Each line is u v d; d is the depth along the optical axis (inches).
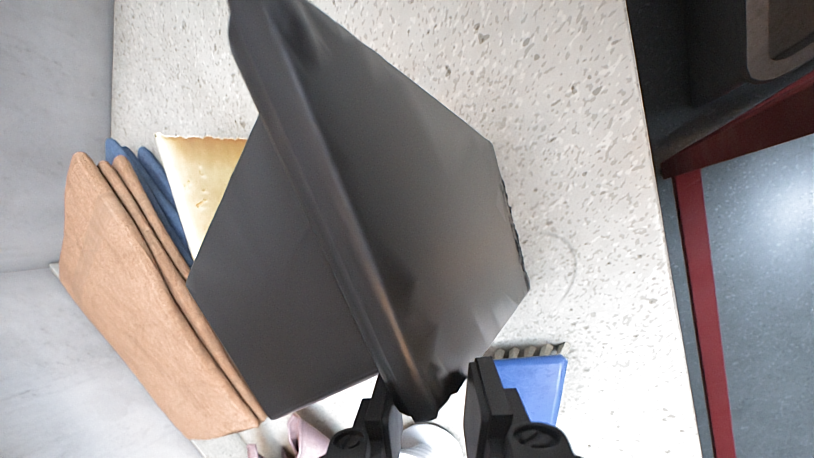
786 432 29.84
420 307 3.30
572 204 7.44
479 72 7.06
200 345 13.72
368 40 7.79
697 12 18.51
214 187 10.34
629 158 6.57
